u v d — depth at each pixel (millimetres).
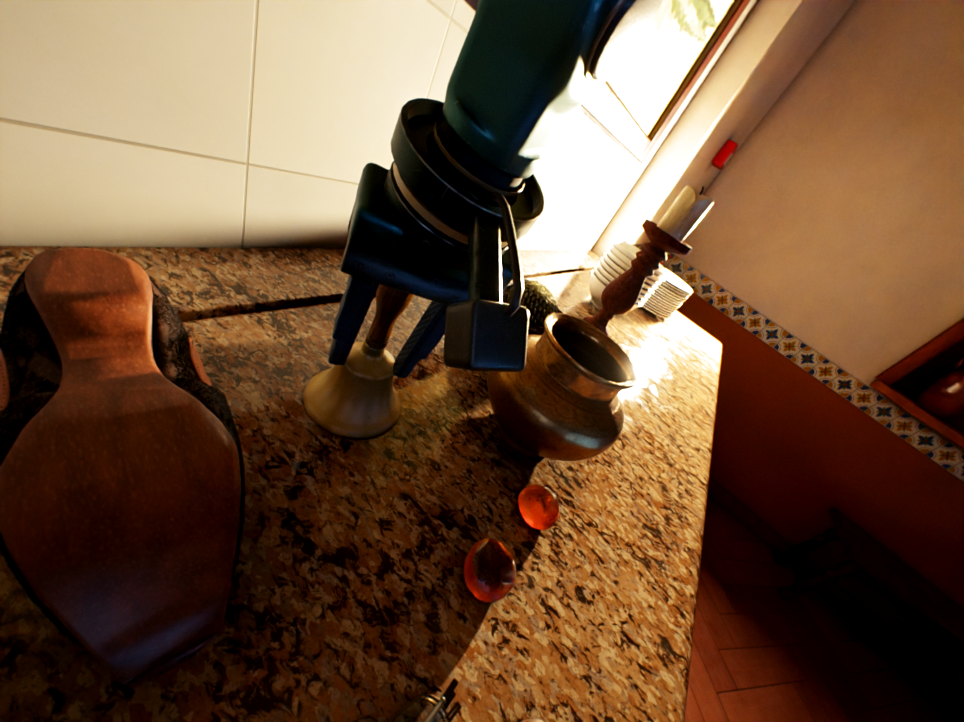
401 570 235
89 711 143
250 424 258
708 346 1139
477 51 115
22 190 260
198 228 359
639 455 475
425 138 144
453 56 435
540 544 301
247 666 172
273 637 183
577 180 906
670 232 443
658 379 714
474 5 412
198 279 335
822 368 1782
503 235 147
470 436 354
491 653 225
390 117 429
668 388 704
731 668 1397
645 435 522
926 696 1829
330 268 452
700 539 410
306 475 251
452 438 340
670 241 433
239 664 171
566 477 376
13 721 134
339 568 219
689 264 1961
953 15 1300
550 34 100
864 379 1713
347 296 202
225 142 328
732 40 1025
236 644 175
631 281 485
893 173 1482
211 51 283
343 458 273
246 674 170
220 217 367
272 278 386
